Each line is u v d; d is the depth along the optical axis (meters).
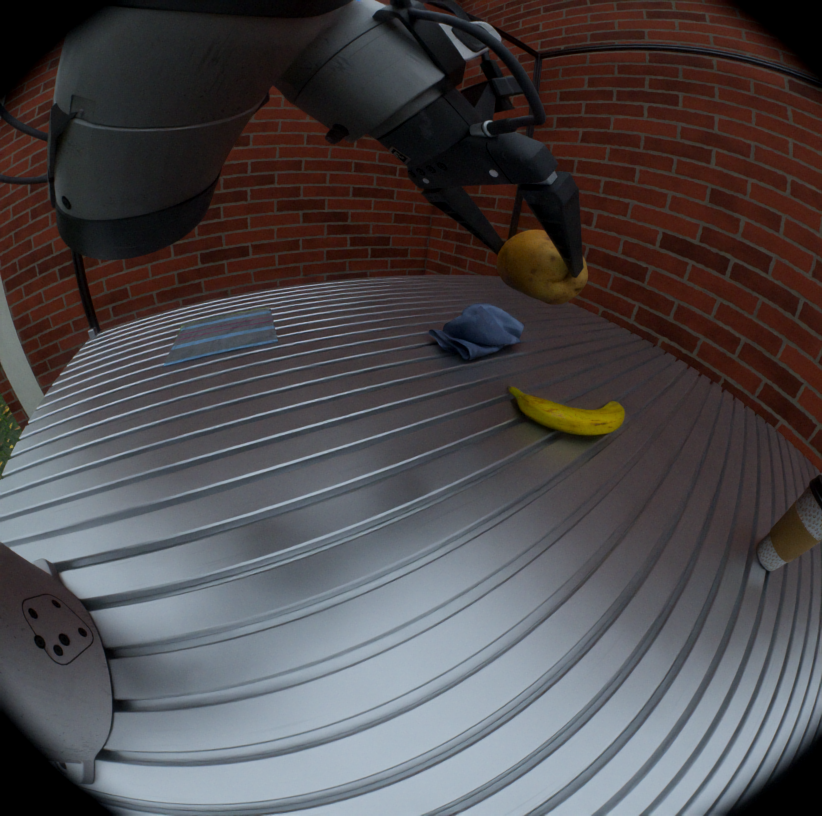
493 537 0.189
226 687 0.082
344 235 1.164
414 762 0.069
